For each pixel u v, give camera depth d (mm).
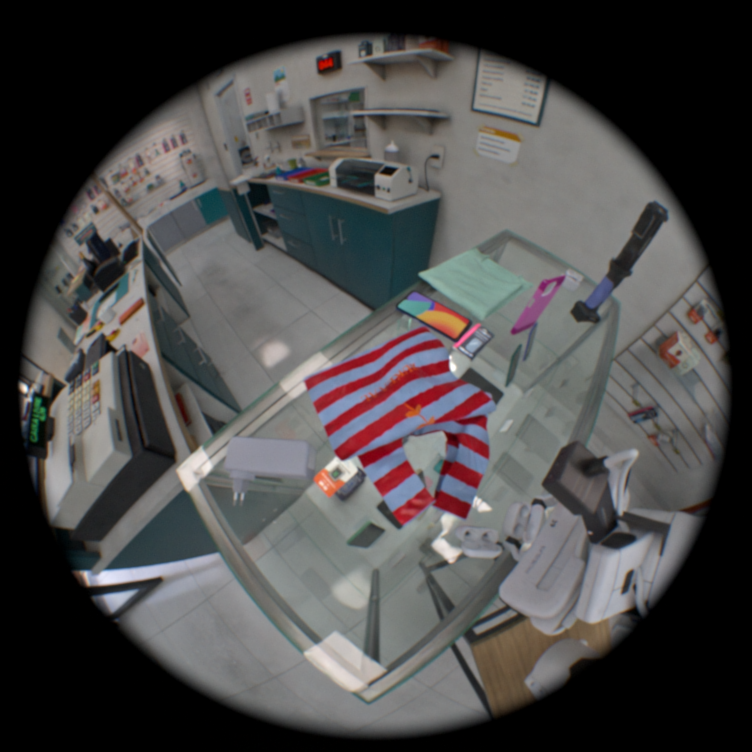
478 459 305
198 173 2176
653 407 769
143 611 678
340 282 1744
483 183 845
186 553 561
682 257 356
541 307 380
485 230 1030
